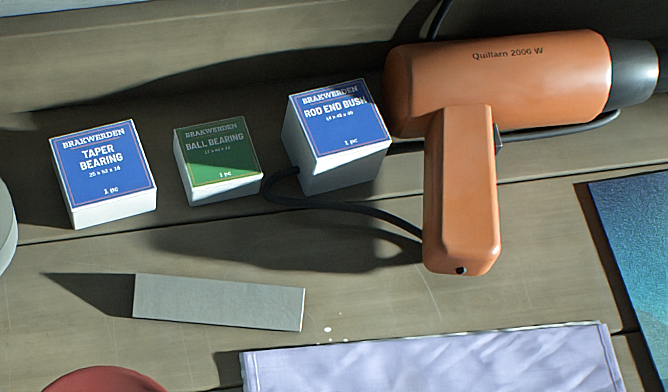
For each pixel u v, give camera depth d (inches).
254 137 32.03
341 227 30.85
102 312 29.67
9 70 30.27
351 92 30.22
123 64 30.82
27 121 32.14
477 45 30.07
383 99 31.86
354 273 30.26
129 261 30.31
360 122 29.82
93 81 31.34
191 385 28.84
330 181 30.76
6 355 29.11
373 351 29.08
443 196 28.82
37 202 31.03
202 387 28.84
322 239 30.68
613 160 31.88
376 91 32.75
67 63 30.38
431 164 29.55
